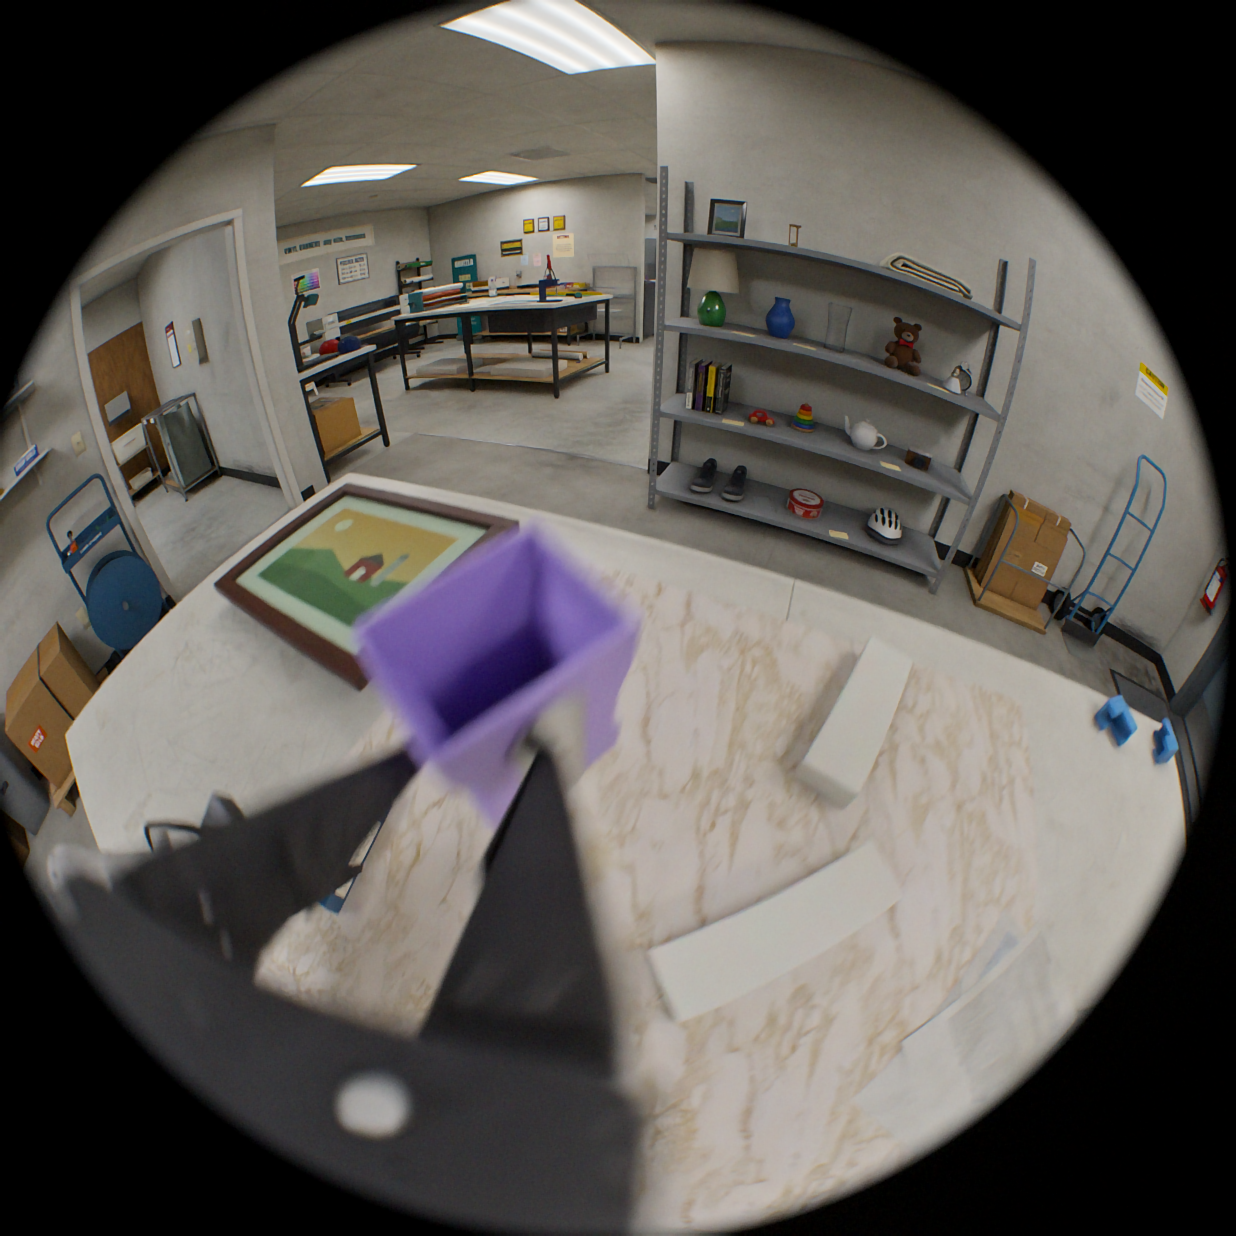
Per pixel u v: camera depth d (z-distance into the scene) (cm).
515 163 347.6
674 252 179.0
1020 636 169.9
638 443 308.8
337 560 73.8
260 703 56.2
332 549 76.4
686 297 193.2
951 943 30.8
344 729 54.1
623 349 567.6
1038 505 156.2
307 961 31.6
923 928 33.2
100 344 199.8
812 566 207.1
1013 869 34.9
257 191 117.9
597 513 238.9
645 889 40.8
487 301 398.7
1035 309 104.5
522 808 10.2
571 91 155.3
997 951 27.7
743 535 224.9
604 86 147.7
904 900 36.3
